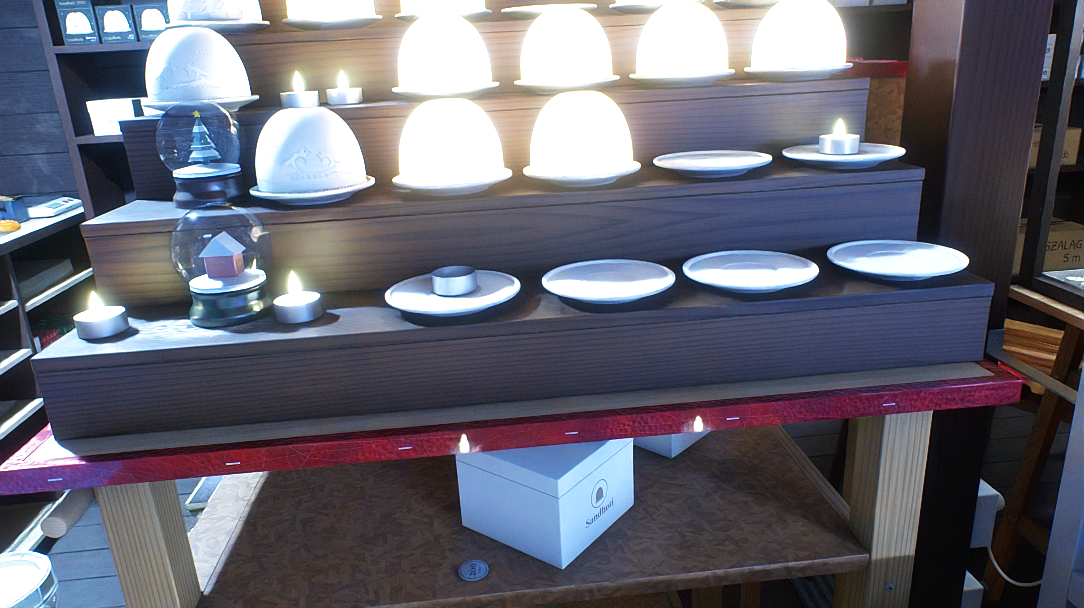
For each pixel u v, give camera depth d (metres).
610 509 0.764
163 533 0.635
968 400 0.617
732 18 0.884
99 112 2.354
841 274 0.676
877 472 0.683
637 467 0.876
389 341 0.597
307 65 0.858
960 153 0.833
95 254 0.671
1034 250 1.618
